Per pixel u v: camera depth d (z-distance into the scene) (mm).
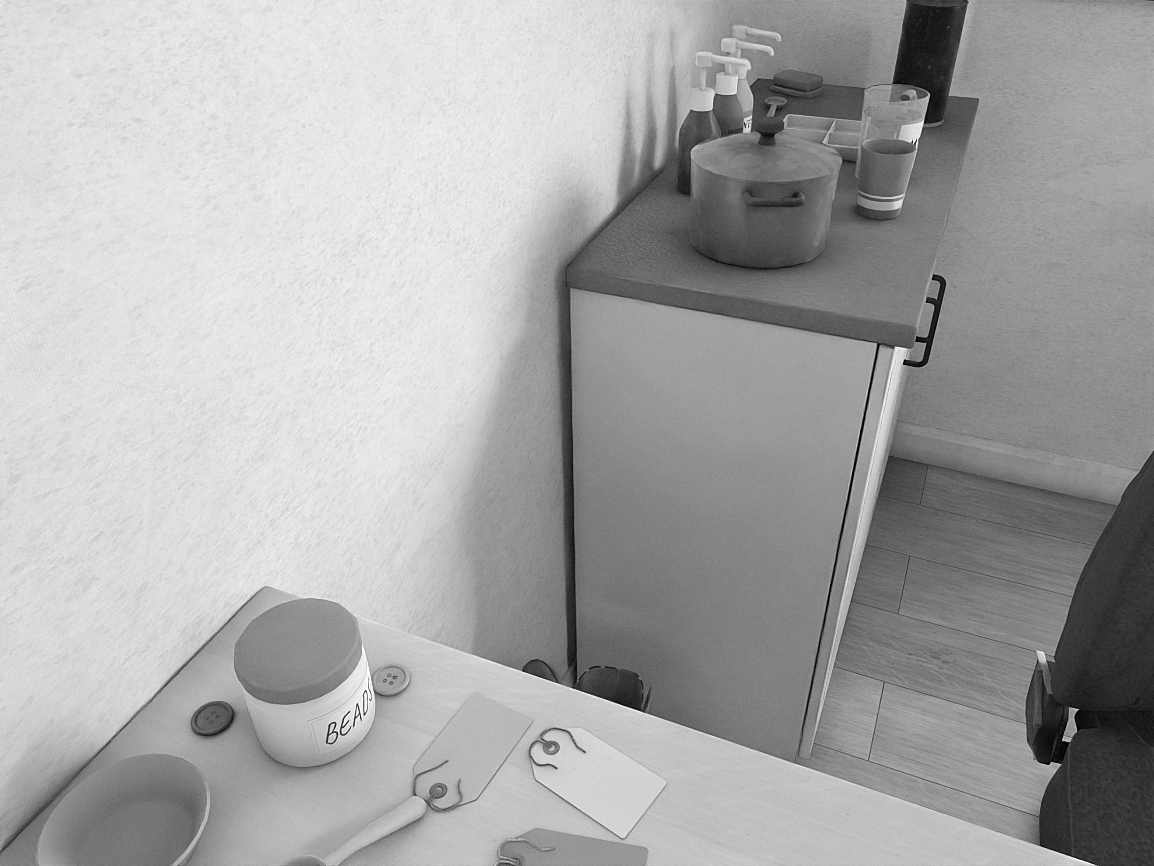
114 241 578
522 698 688
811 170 1137
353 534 911
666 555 1416
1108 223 1892
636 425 1305
